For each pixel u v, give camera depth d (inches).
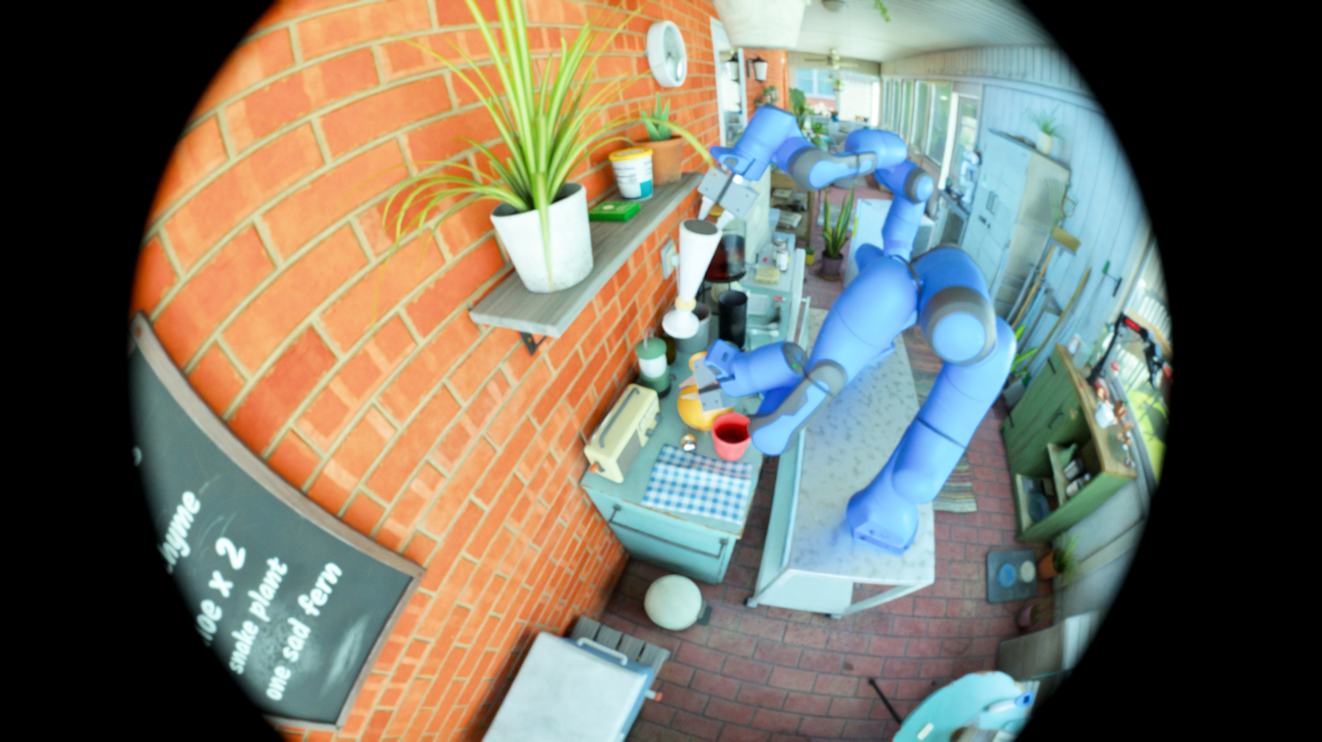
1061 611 23.19
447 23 10.97
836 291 111.49
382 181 12.28
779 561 49.05
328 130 8.58
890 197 180.74
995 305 75.02
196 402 5.11
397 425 16.32
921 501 18.31
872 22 81.83
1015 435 53.67
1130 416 20.93
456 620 20.98
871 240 88.68
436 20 10.31
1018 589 34.58
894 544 26.62
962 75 79.98
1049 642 16.38
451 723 18.53
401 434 16.57
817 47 193.48
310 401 11.18
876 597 32.47
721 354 28.06
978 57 59.29
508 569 27.25
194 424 5.06
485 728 23.26
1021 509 44.13
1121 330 21.85
